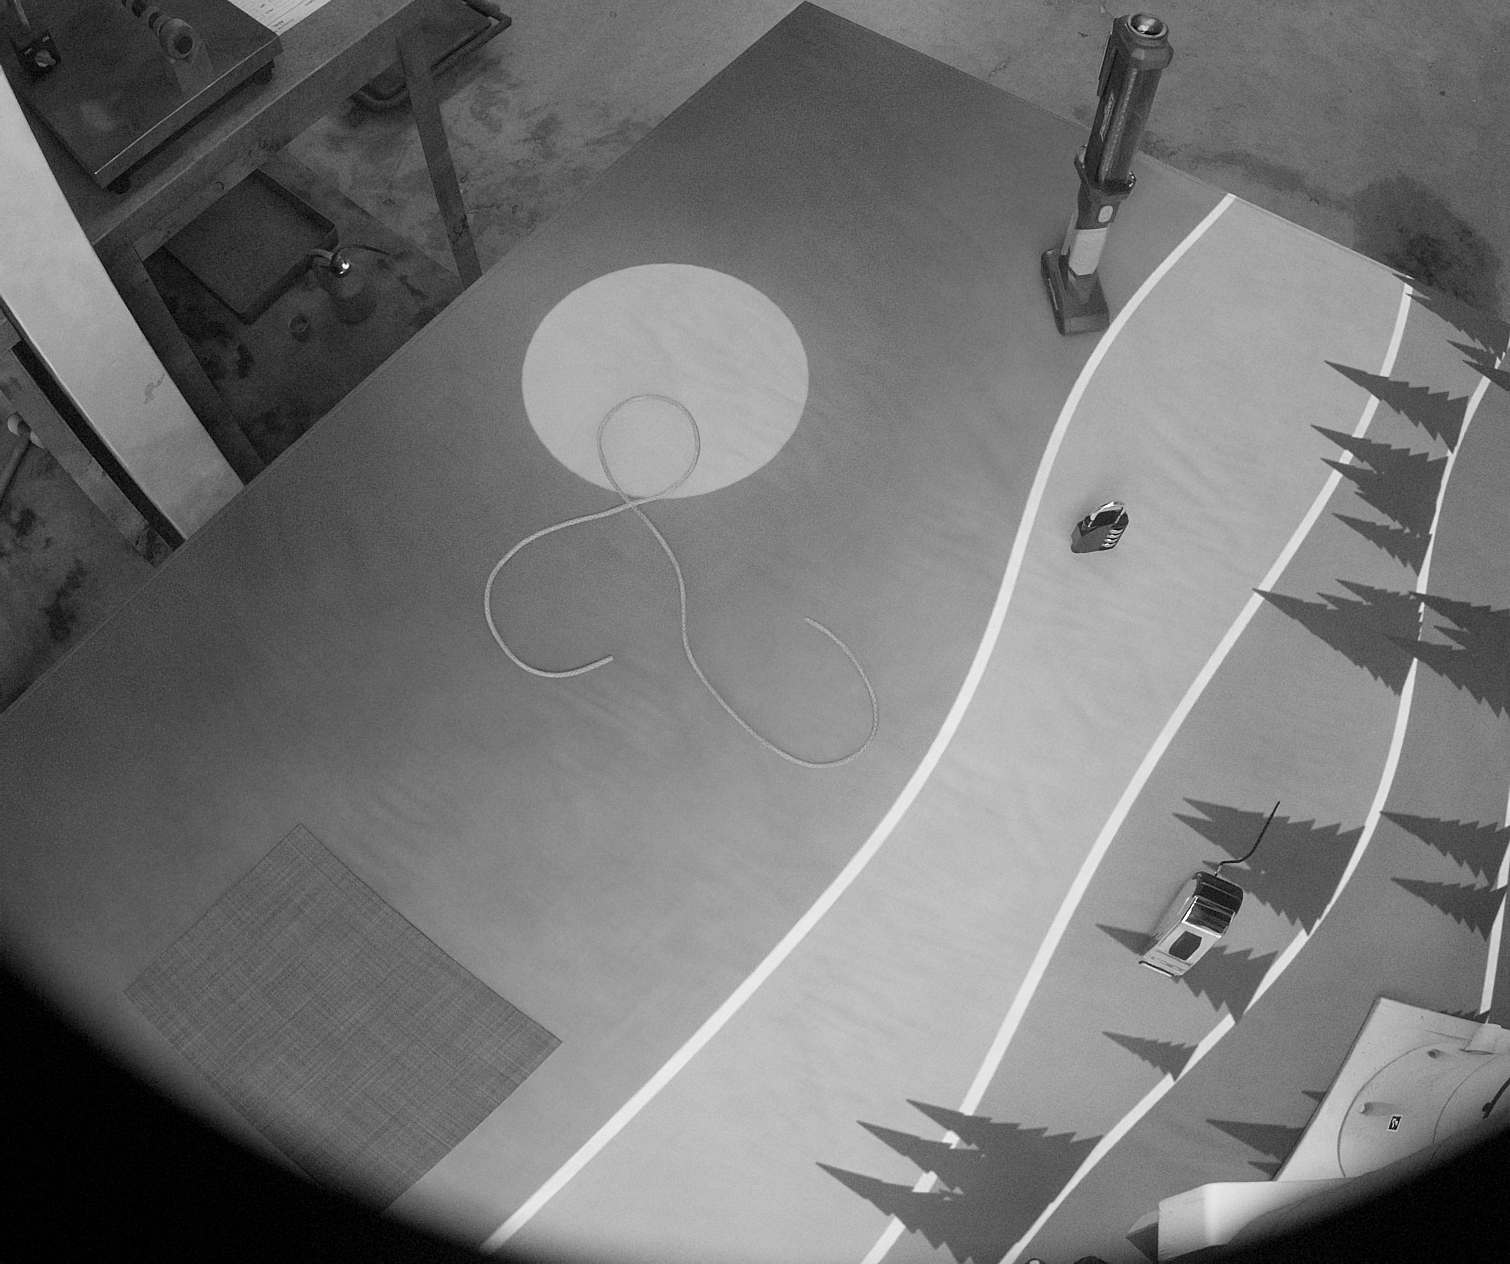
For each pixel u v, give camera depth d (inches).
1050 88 105.09
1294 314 44.27
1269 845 27.08
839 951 24.66
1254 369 42.07
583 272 43.96
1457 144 102.44
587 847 26.61
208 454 46.64
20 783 23.08
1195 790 28.84
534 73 102.05
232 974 20.43
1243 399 40.95
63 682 26.67
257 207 76.32
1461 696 30.59
